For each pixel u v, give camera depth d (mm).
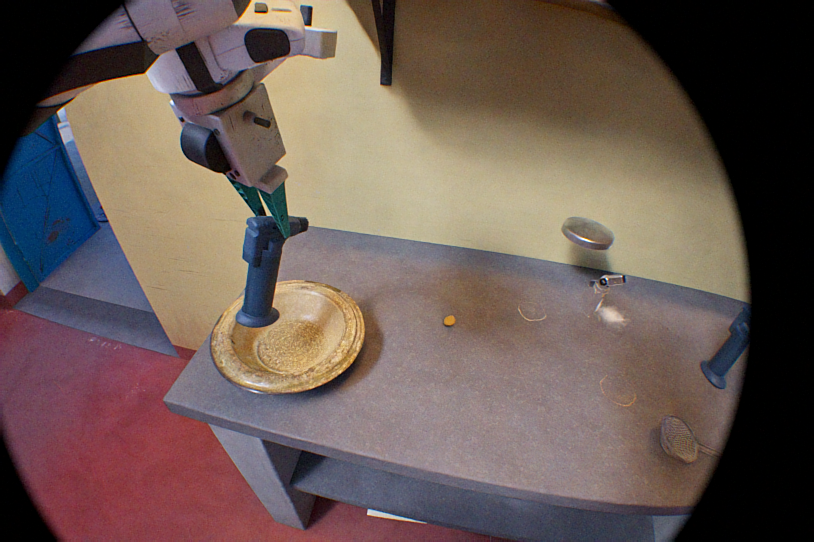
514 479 416
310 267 741
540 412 487
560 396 507
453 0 501
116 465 1157
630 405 492
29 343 1569
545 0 429
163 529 1012
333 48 303
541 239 752
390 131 677
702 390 505
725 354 483
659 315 644
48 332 1633
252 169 308
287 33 220
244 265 1034
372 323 618
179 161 836
